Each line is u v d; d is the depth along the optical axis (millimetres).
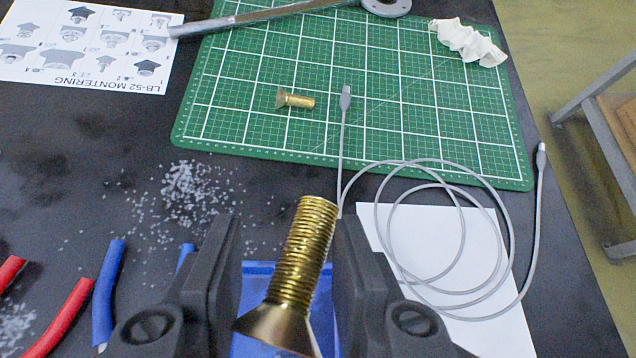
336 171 414
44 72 433
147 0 513
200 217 369
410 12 570
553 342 351
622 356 353
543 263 389
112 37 472
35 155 382
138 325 68
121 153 394
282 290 105
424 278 365
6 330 306
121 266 338
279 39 503
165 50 472
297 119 440
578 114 1752
